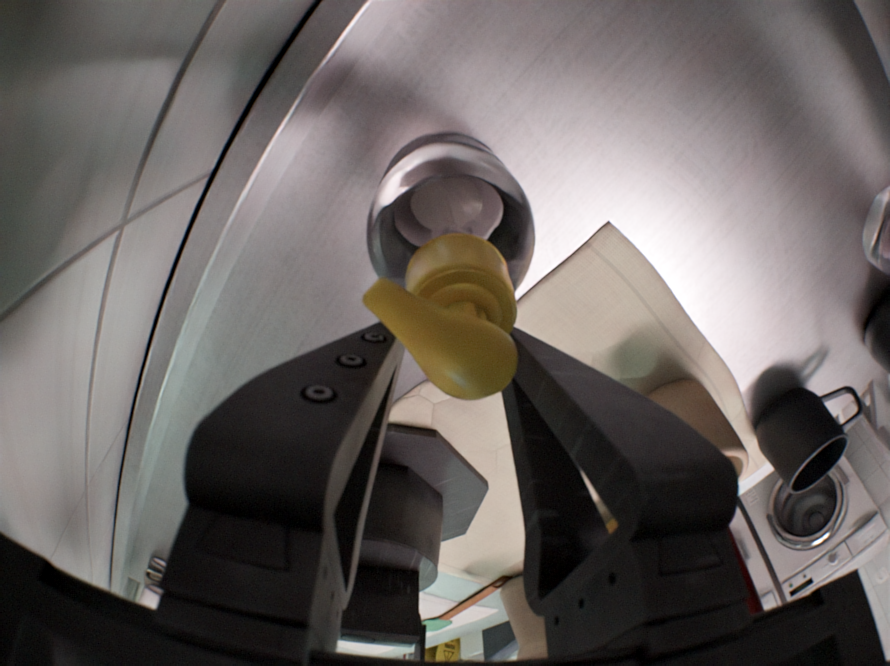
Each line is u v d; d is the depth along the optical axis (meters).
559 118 0.197
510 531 0.424
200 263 0.178
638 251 0.240
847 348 0.290
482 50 0.177
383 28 0.167
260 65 0.127
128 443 0.257
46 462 0.116
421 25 0.169
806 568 1.225
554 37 0.171
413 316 0.079
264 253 0.240
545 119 0.198
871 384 0.708
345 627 0.254
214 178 0.169
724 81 0.174
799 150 0.191
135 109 0.073
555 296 0.259
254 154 0.151
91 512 0.226
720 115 0.187
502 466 0.356
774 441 0.303
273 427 0.051
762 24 0.147
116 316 0.141
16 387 0.077
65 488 0.150
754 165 0.202
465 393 0.090
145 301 0.171
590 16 0.163
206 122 0.120
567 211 0.228
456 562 0.466
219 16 0.077
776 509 1.508
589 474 0.063
